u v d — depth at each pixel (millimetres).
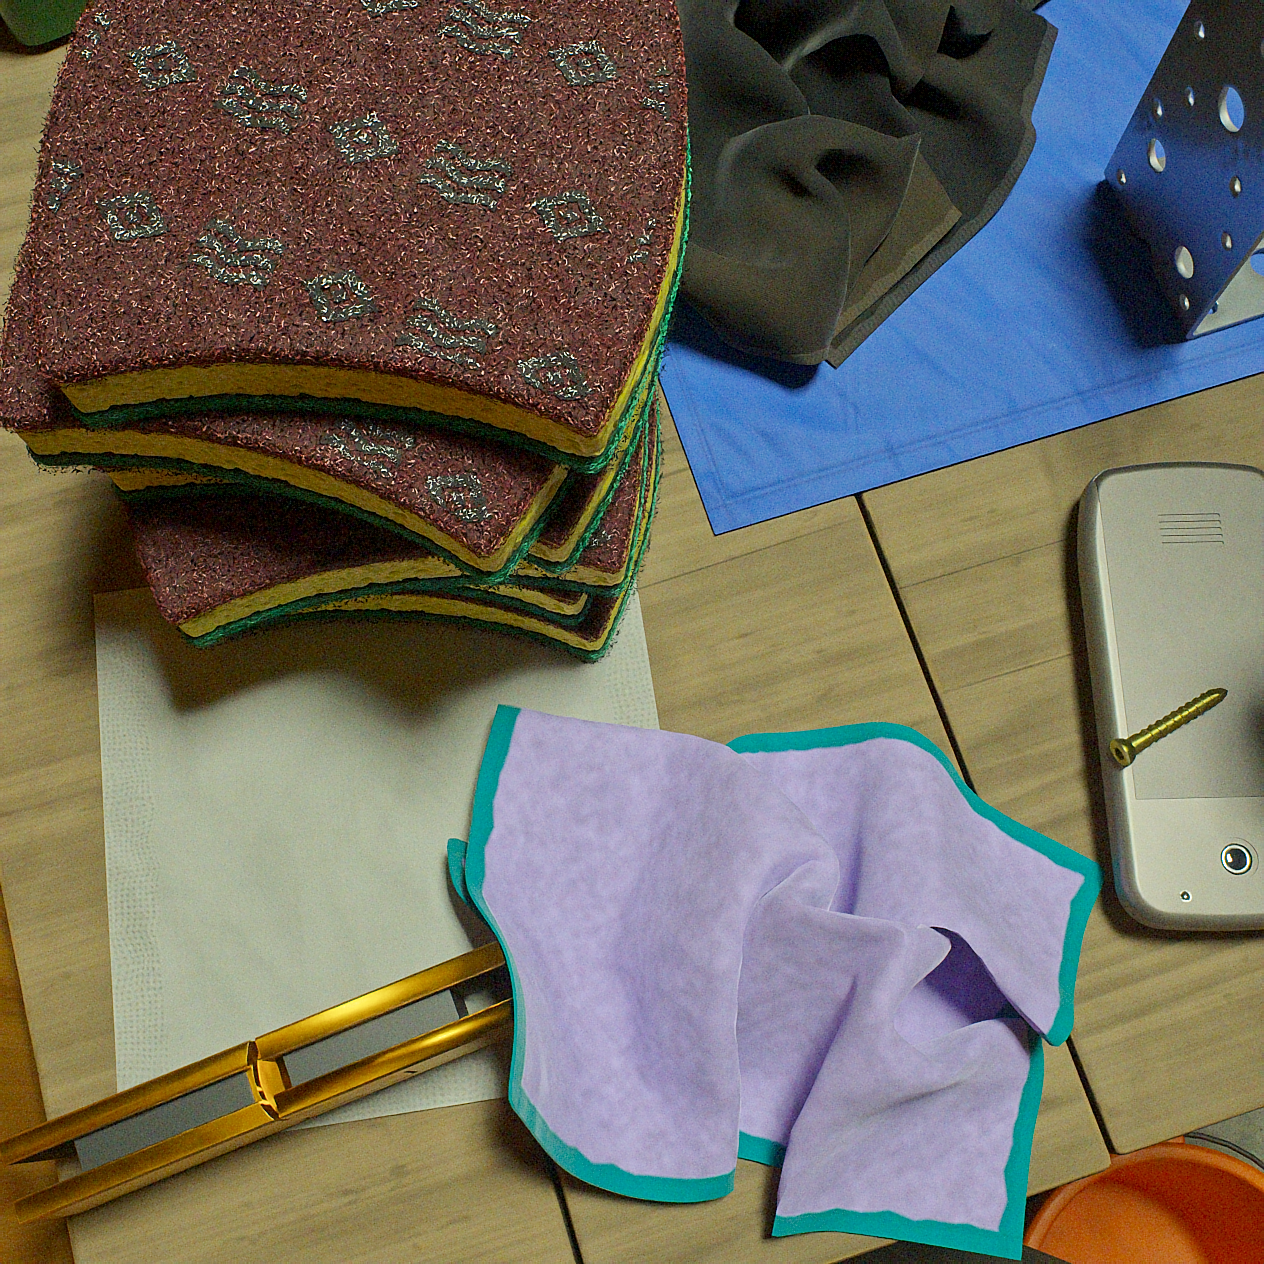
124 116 316
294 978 413
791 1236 394
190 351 300
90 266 306
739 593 445
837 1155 385
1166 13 502
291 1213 396
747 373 464
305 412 324
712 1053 382
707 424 459
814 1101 370
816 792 425
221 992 412
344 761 430
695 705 435
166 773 429
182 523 370
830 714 435
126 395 313
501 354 300
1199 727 415
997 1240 393
